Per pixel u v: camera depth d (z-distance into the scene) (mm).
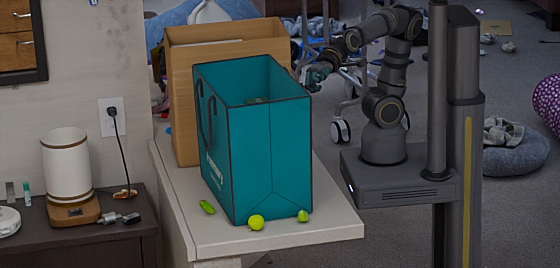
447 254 3762
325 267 4685
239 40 3351
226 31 3363
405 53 3580
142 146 3503
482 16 7475
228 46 3184
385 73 3607
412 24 3520
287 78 3025
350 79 5781
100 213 3302
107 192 3465
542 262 4614
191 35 3356
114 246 3267
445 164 3571
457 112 3570
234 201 2925
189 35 3356
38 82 3383
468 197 3671
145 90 3443
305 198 2967
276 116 2868
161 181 3239
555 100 5592
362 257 4740
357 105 6232
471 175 3645
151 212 3337
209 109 2934
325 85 6532
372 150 3669
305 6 6215
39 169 3477
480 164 3641
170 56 3181
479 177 3655
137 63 3410
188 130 3258
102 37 3367
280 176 2929
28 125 3424
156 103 3762
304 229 2914
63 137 3389
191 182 3204
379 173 3626
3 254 3208
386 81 3610
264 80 3186
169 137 3501
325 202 3043
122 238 3248
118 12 3348
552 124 5576
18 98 3390
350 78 5788
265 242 2897
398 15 3465
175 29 3345
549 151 5554
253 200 2936
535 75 6471
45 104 3409
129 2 3343
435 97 3476
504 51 6855
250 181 2915
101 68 3398
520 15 7446
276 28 3376
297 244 2913
